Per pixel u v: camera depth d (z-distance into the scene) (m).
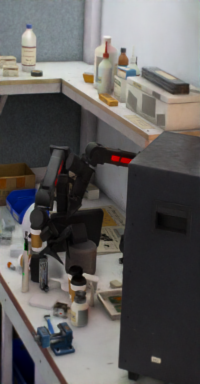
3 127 4.055
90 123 4.164
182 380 2.401
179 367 2.395
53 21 4.026
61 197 3.326
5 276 3.154
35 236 3.364
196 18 3.124
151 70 3.153
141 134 2.932
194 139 2.583
